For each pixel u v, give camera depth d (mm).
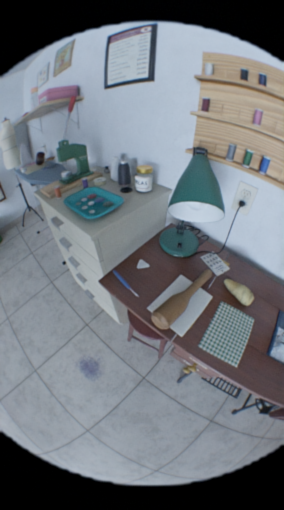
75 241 640
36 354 906
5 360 795
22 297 1213
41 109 593
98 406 731
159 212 736
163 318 382
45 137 1143
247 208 519
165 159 625
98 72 467
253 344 382
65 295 1280
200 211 381
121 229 581
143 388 846
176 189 309
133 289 506
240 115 338
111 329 1120
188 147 531
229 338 400
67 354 954
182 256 595
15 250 1602
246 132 363
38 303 1198
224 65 233
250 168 404
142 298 486
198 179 284
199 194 273
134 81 428
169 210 352
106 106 604
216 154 474
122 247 643
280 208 436
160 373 920
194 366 398
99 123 702
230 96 312
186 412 726
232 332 412
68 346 995
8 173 1492
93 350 1000
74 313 1179
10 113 988
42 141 1224
